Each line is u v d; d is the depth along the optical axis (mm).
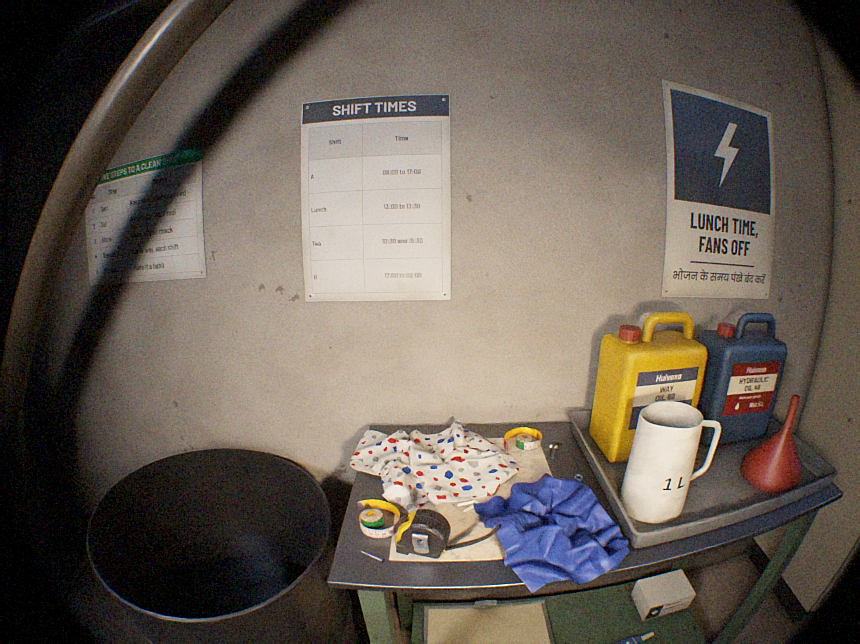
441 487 695
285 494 975
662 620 871
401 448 801
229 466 974
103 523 641
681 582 934
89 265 850
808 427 946
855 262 750
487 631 929
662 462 554
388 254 862
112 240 836
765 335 752
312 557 1009
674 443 542
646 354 689
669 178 819
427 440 864
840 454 770
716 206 833
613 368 740
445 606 1026
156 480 857
